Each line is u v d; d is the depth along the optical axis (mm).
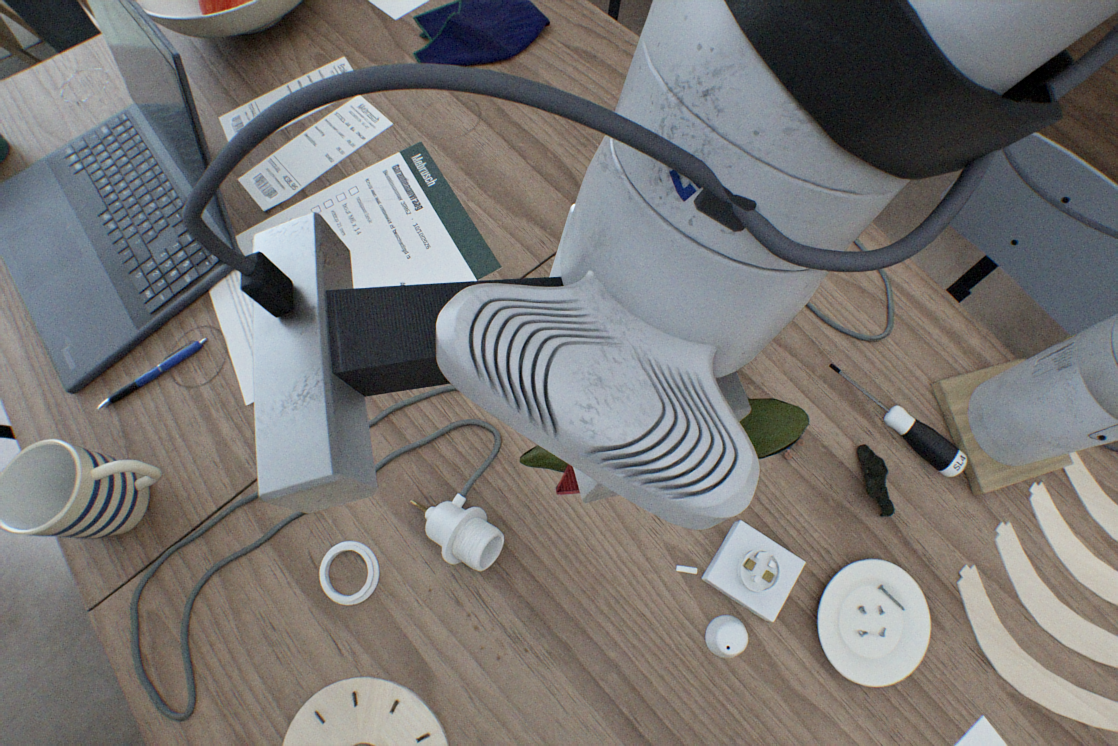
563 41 724
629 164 125
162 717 425
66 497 466
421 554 483
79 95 703
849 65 77
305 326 156
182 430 522
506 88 90
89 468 422
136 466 438
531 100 92
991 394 482
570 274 166
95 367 532
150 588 465
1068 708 426
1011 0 61
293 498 142
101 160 637
